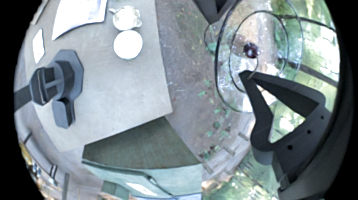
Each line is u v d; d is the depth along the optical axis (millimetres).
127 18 237
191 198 747
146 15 271
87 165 290
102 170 297
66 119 177
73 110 220
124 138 486
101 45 231
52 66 93
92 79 251
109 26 220
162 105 438
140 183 352
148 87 379
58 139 173
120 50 200
